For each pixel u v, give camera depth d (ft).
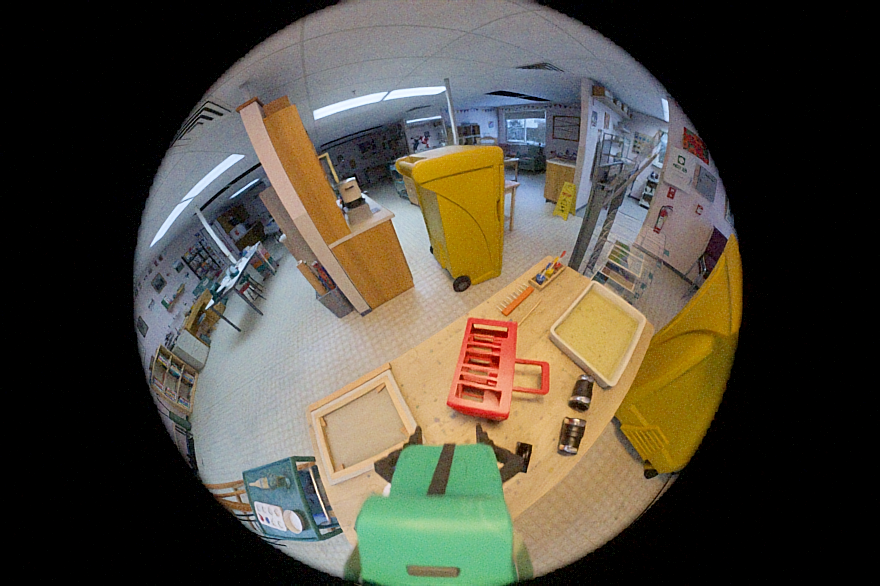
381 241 5.081
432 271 7.250
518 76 5.073
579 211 8.934
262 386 4.637
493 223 4.770
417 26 1.507
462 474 0.361
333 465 1.350
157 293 3.454
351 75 3.193
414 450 0.488
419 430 0.681
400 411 1.744
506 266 6.678
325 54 1.652
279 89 2.093
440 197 3.857
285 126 2.152
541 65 3.395
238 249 15.304
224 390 4.486
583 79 3.545
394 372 2.151
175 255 5.648
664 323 3.422
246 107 1.369
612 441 2.216
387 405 1.855
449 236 4.657
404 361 2.239
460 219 4.421
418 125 24.659
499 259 5.766
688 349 0.987
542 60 2.979
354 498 1.108
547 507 1.759
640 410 1.682
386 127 18.825
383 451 1.486
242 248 15.610
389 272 5.865
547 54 2.451
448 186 3.679
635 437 1.646
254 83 1.225
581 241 2.976
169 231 3.635
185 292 6.397
